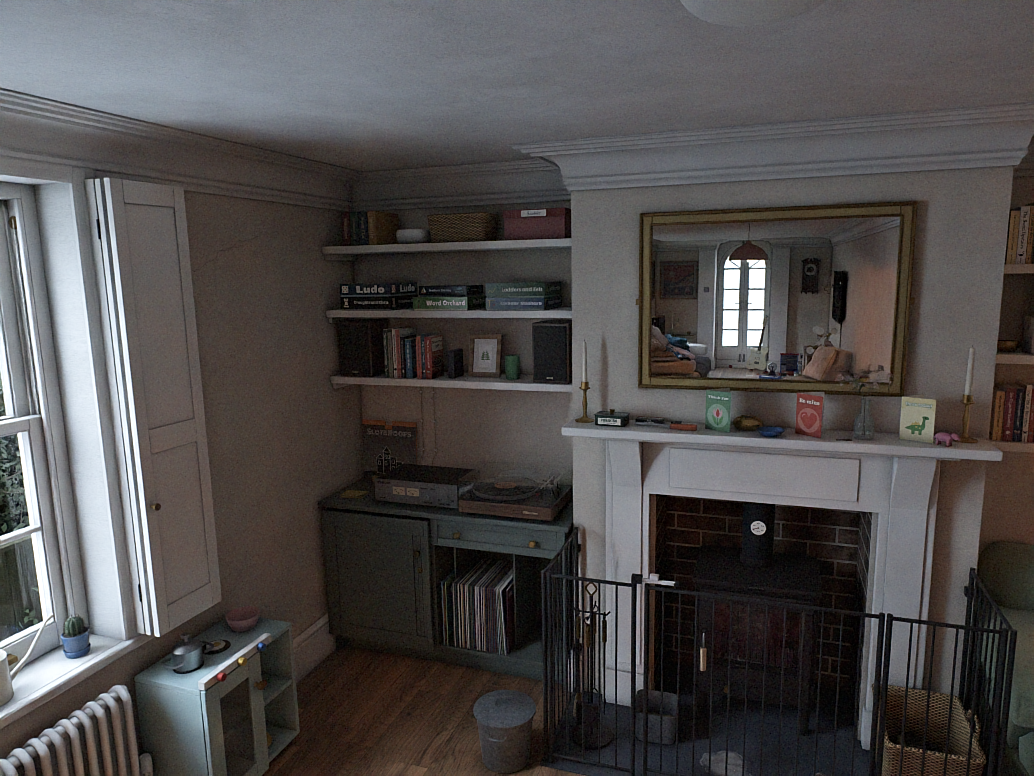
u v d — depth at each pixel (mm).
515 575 3256
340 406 3568
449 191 3368
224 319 2786
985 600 2386
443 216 3179
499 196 3295
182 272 2417
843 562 3043
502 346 3439
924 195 2434
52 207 2191
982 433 2493
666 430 2690
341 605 3456
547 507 3030
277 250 3070
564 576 2560
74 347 2256
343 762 2737
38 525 2290
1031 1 1309
